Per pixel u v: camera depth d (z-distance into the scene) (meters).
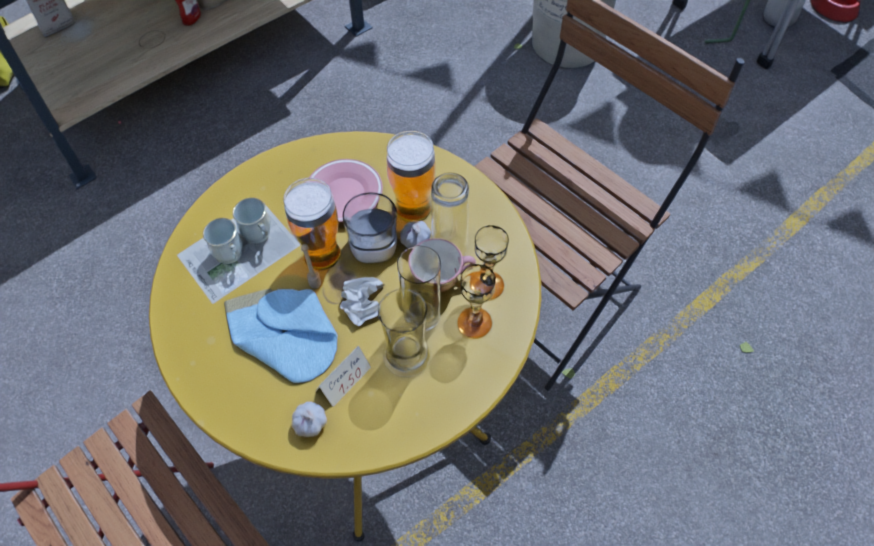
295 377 1.106
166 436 1.337
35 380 1.898
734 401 1.829
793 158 2.264
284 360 1.116
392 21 2.647
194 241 1.260
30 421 1.834
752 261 2.055
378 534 1.675
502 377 1.112
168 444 1.328
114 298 2.035
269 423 1.079
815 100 2.406
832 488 1.694
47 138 2.384
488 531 1.674
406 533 1.674
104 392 1.878
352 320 1.153
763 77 2.467
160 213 2.194
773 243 2.087
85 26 2.334
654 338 1.931
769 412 1.809
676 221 2.137
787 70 2.487
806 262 2.051
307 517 1.699
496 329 1.156
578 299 1.478
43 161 2.327
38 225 2.183
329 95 2.446
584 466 1.752
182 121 2.401
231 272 1.223
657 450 1.767
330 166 1.320
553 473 1.745
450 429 1.069
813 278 2.021
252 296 1.191
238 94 2.462
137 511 1.260
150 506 1.265
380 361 1.130
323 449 1.056
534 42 2.515
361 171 1.317
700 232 2.115
